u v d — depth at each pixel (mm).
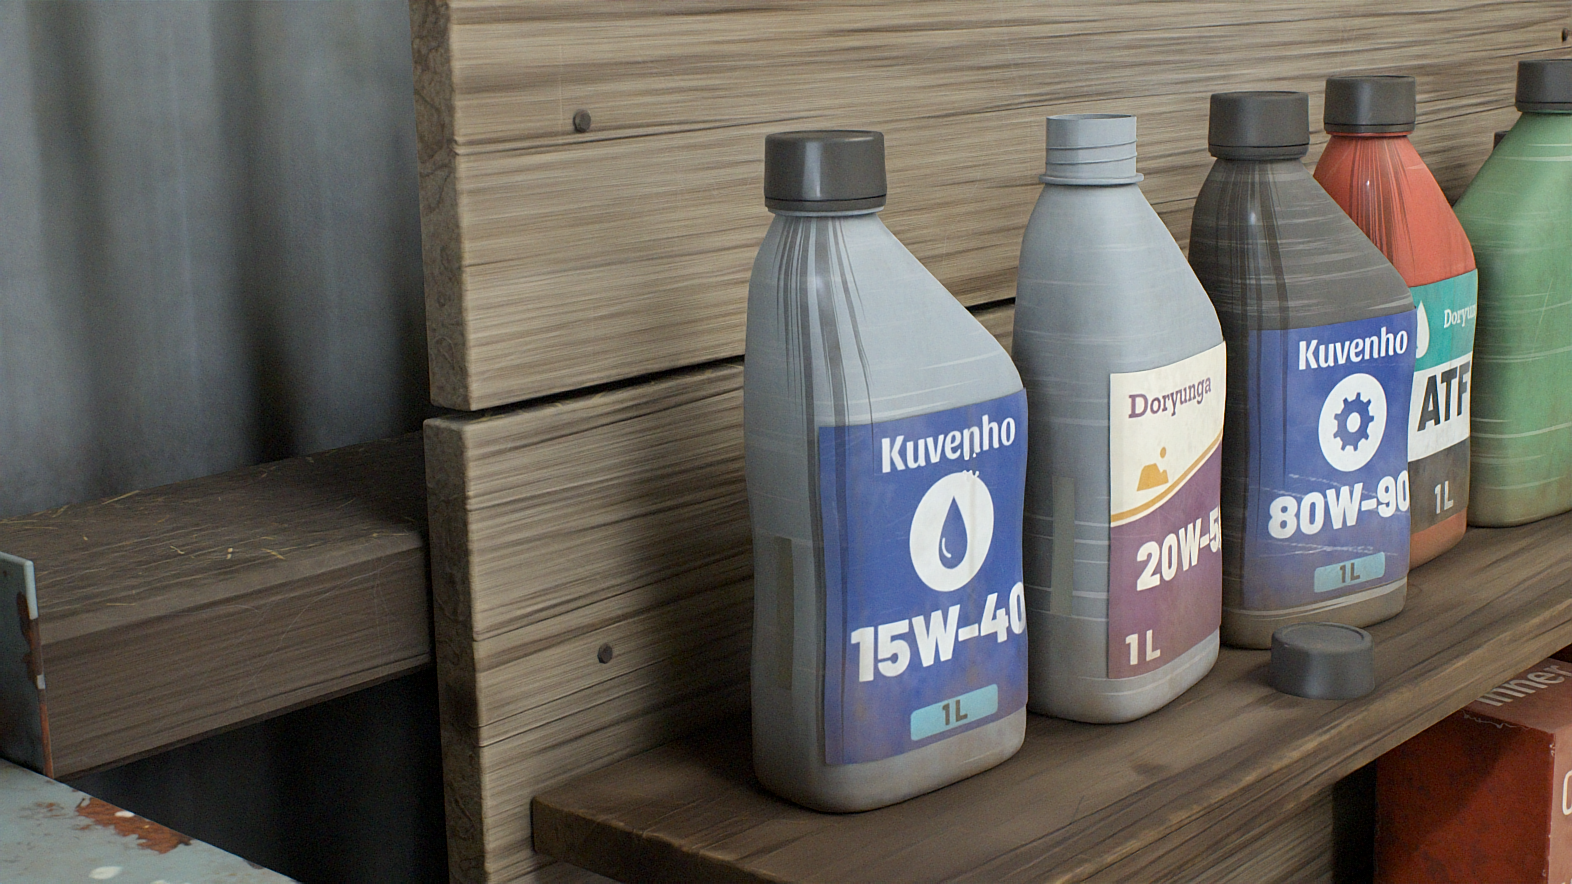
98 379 840
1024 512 840
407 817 970
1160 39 1032
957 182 928
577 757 798
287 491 833
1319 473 916
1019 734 802
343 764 956
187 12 842
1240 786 778
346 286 918
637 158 786
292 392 916
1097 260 801
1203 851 763
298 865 936
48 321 811
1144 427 815
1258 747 812
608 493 794
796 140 717
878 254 727
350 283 919
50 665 662
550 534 775
